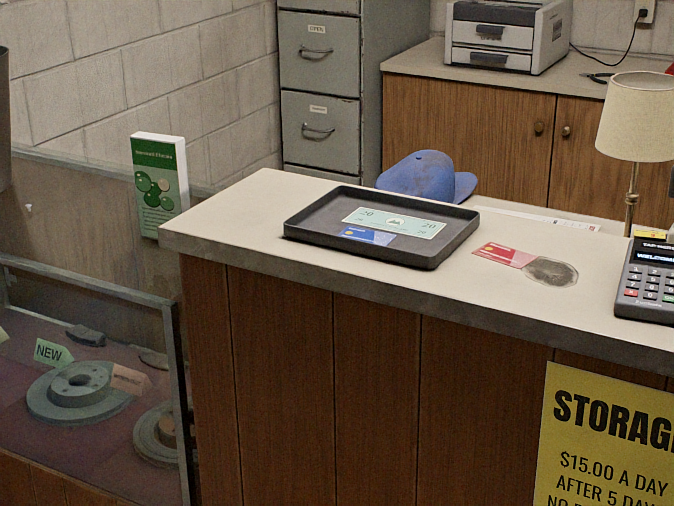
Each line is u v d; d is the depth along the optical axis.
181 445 1.774
